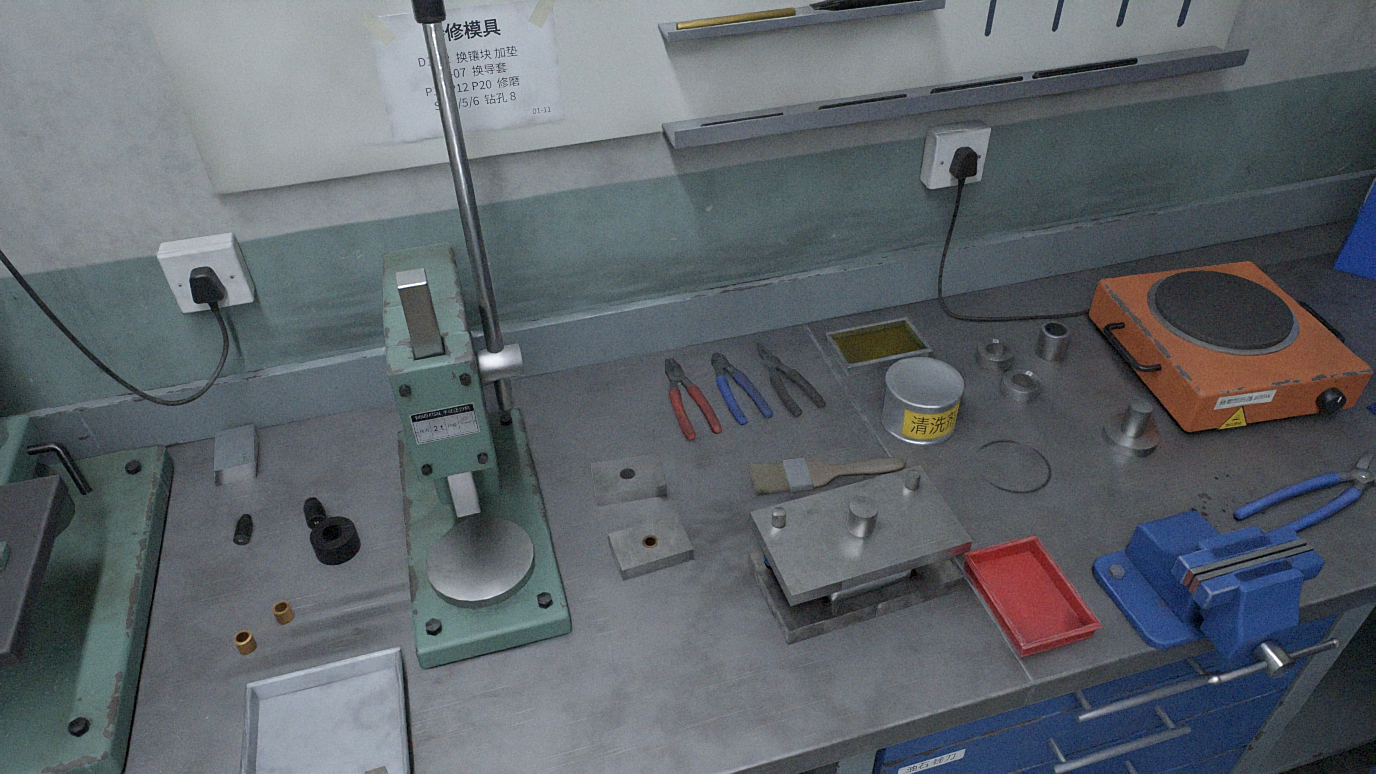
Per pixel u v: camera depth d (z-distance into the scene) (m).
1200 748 1.426
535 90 1.177
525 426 1.364
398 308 0.967
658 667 1.064
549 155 1.256
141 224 1.160
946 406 1.283
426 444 0.954
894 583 1.113
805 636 1.084
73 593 1.094
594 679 1.053
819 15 1.170
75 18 1.007
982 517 1.224
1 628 0.872
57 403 1.276
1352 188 1.710
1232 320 1.370
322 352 1.343
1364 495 1.245
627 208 1.338
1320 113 1.604
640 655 1.076
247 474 1.286
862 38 1.261
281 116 1.112
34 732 0.964
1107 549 1.183
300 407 1.363
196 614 1.125
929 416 1.290
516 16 1.116
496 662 1.071
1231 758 1.493
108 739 0.960
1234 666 1.270
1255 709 1.390
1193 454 1.306
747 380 1.414
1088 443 1.324
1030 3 1.300
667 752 0.988
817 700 1.031
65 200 1.118
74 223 1.137
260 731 1.008
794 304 1.506
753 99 1.271
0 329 1.191
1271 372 1.302
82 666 1.021
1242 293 1.420
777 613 1.093
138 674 1.055
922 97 1.267
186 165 1.132
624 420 1.371
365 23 1.074
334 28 1.069
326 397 1.365
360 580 1.160
